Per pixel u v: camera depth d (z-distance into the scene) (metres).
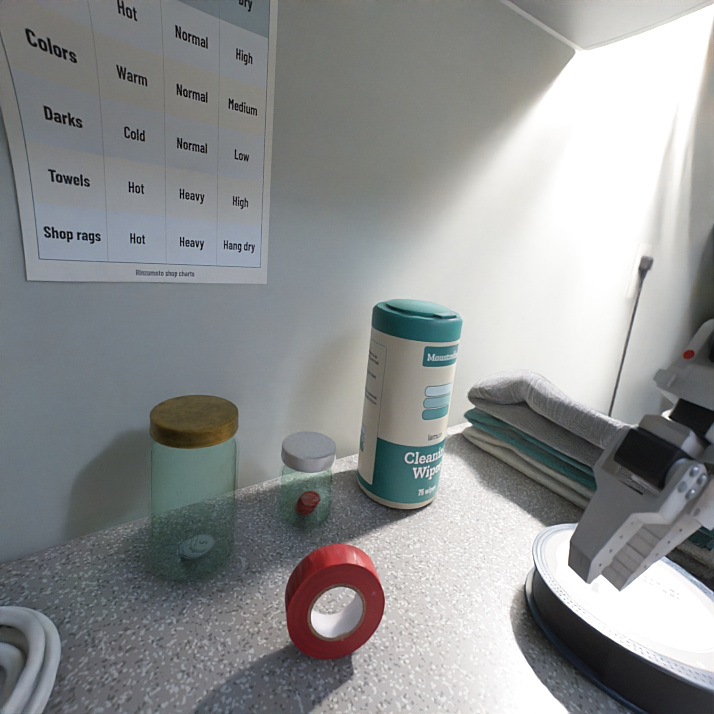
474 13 0.582
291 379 0.539
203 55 0.398
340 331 0.569
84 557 0.396
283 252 0.493
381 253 0.580
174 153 0.401
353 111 0.506
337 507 0.502
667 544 0.296
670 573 0.405
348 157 0.516
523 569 0.444
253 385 0.509
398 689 0.316
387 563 0.429
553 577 0.379
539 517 0.530
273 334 0.509
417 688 0.318
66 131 0.353
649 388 1.341
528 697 0.324
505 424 0.657
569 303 0.921
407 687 0.318
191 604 0.361
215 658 0.322
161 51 0.378
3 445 0.378
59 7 0.339
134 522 0.443
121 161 0.378
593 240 0.920
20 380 0.373
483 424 0.681
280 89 0.449
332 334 0.562
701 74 1.008
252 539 0.439
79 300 0.385
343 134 0.505
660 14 0.627
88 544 0.410
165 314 0.431
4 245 0.348
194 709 0.290
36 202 0.351
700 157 1.133
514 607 0.397
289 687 0.308
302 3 0.443
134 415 0.435
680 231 1.187
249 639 0.338
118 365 0.416
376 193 0.553
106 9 0.353
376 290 0.590
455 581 0.418
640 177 0.978
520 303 0.810
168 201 0.408
